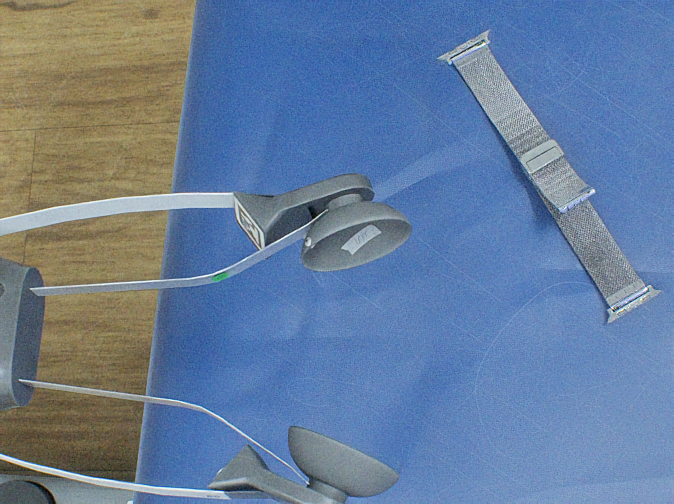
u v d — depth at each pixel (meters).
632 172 0.726
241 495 0.458
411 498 0.687
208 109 0.782
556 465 0.682
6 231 0.505
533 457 0.685
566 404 0.691
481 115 0.749
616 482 0.675
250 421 0.713
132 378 1.444
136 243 1.492
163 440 0.725
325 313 0.725
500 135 0.743
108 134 1.540
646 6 0.757
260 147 0.762
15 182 1.537
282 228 0.486
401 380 0.708
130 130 1.537
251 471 0.450
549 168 0.726
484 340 0.708
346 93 0.765
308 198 0.477
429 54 0.765
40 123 1.556
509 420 0.693
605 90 0.744
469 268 0.721
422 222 0.733
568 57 0.753
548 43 0.757
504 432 0.691
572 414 0.689
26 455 1.432
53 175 1.533
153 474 0.723
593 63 0.750
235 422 0.714
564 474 0.680
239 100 0.775
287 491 0.446
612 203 0.722
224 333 0.731
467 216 0.731
